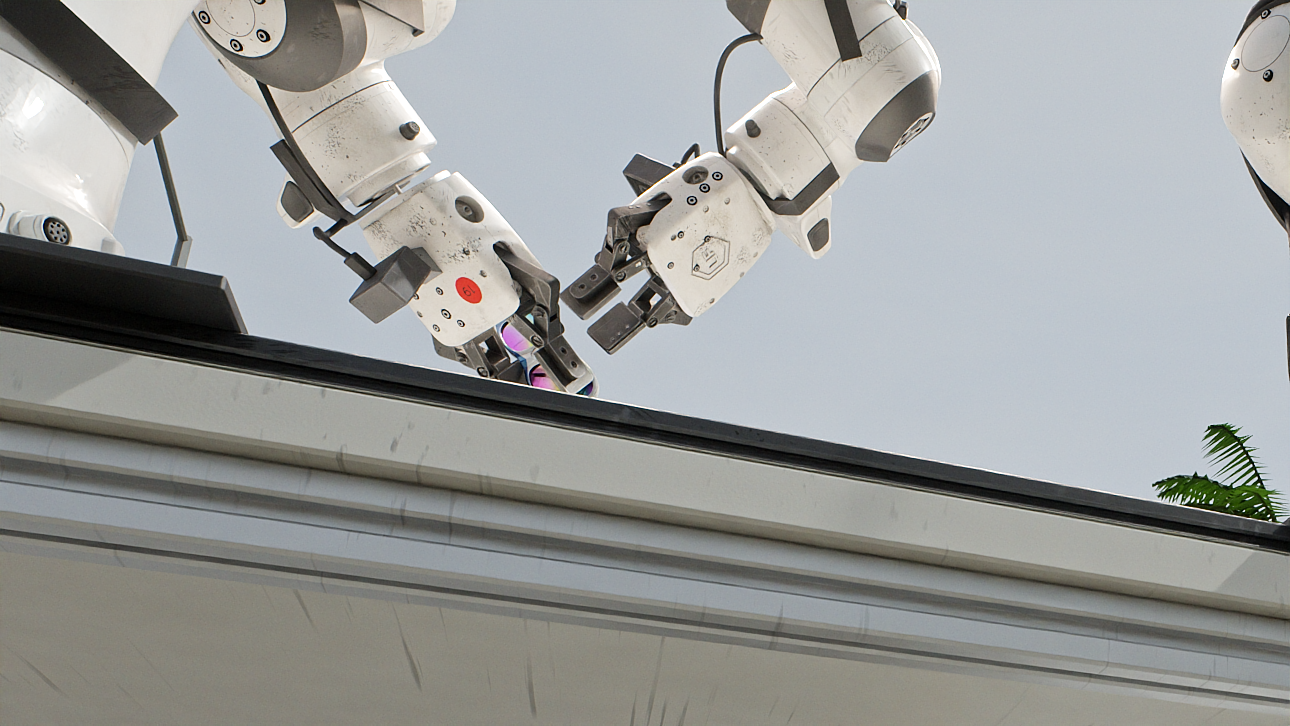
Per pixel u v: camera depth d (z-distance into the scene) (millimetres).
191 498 425
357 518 442
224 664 613
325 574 445
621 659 606
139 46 568
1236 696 561
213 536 418
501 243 982
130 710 677
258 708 674
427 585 456
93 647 592
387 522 445
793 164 1073
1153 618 534
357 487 438
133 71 545
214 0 779
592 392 1043
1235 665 541
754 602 475
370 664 612
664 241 1040
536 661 608
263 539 423
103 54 534
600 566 460
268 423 424
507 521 452
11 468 409
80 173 535
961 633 501
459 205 966
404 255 939
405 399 443
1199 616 542
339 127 909
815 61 996
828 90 1008
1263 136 760
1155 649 530
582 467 457
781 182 1073
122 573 516
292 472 432
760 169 1075
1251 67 752
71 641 585
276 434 424
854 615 488
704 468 473
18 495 401
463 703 666
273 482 429
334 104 908
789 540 487
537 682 635
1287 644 555
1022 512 515
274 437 423
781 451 500
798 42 991
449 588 458
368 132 917
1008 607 516
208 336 436
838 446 508
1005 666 526
